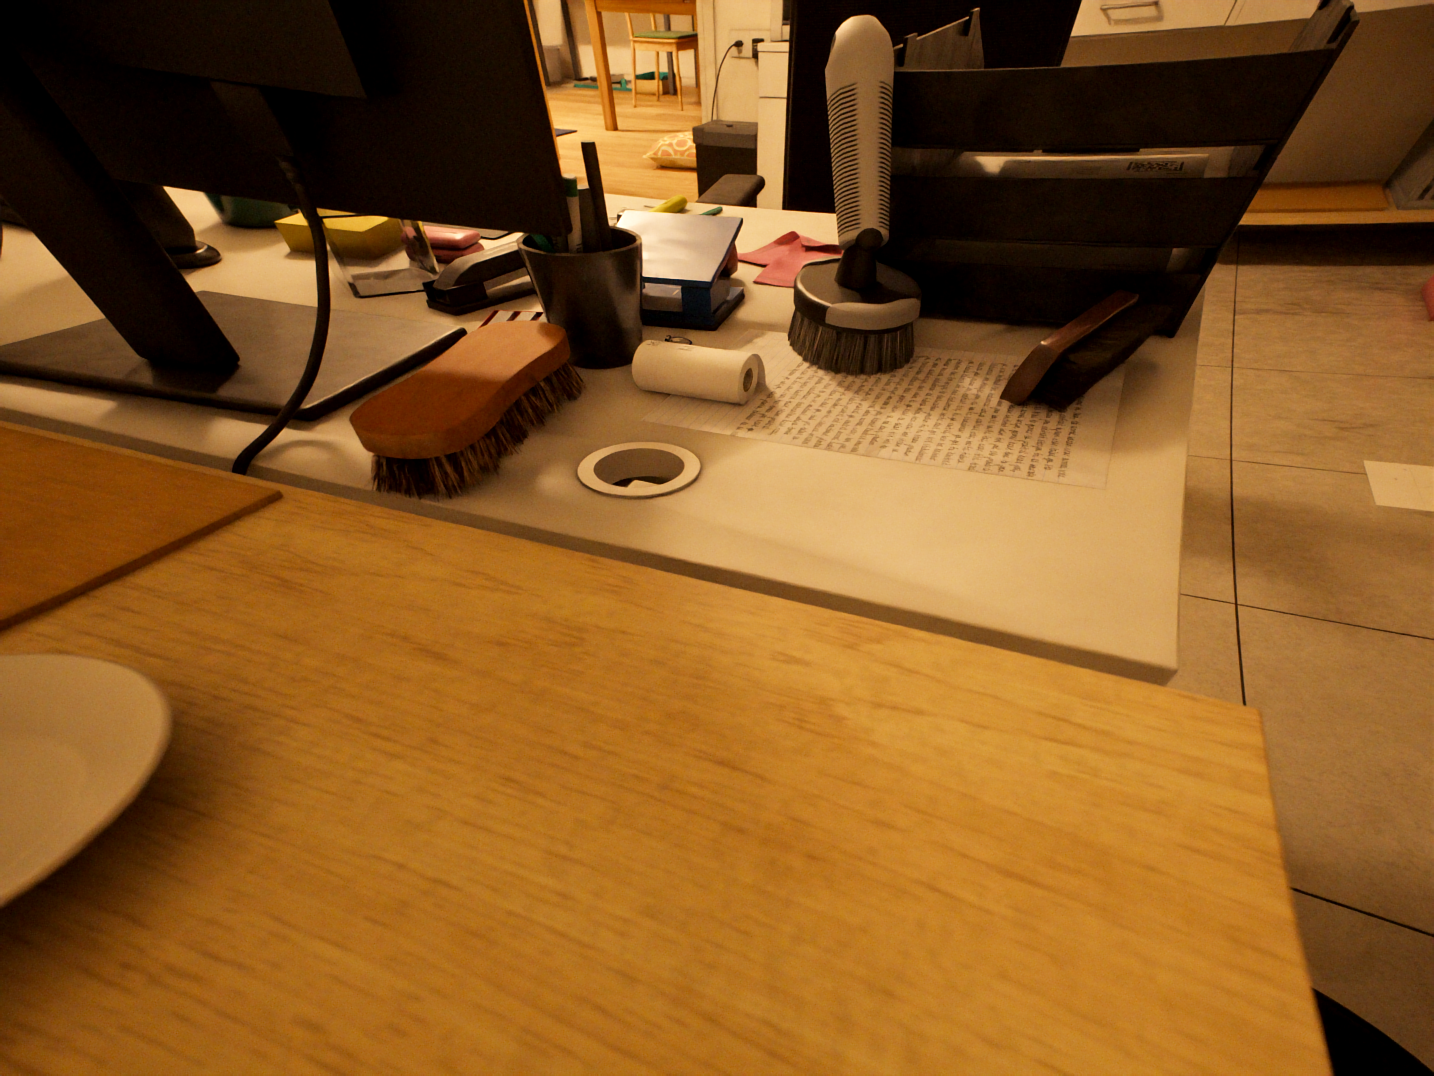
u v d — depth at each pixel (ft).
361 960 0.581
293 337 1.995
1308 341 7.404
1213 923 0.599
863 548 1.299
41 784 0.687
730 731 0.740
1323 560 4.725
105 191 1.560
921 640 0.844
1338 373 6.827
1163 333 2.059
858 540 1.319
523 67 1.332
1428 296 8.000
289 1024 0.553
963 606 1.171
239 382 1.769
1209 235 1.849
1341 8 1.792
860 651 0.830
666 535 1.338
